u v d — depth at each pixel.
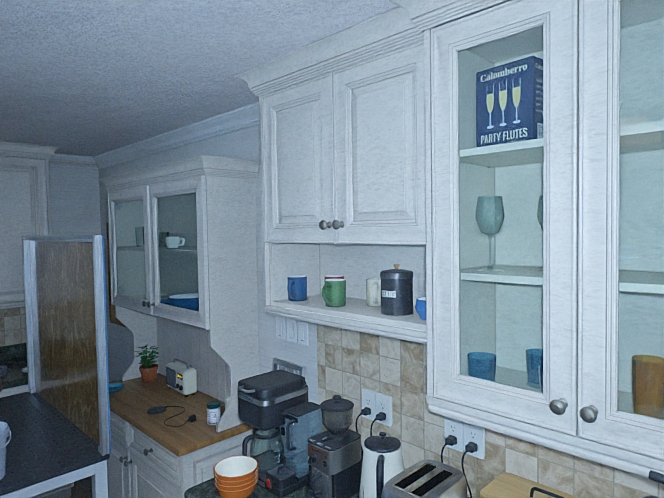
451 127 1.224
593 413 0.982
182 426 2.349
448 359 1.256
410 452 1.776
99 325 2.059
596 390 1.008
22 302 3.239
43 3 1.259
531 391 1.113
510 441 1.499
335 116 1.580
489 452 1.551
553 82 1.042
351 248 1.932
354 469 1.618
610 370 0.987
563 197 1.040
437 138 1.256
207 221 2.214
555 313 1.059
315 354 2.138
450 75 1.219
